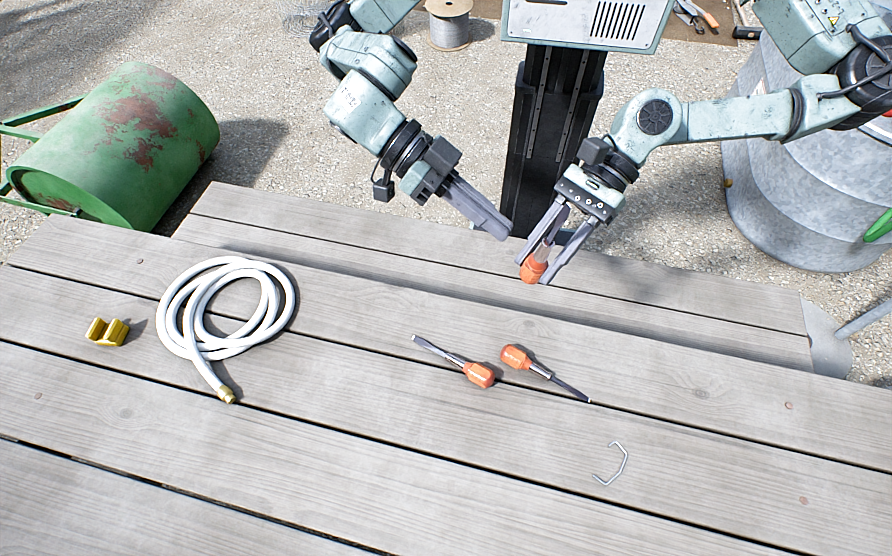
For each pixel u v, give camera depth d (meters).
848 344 1.580
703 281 1.221
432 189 0.517
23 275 0.898
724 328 1.144
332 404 0.744
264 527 0.649
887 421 0.712
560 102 1.001
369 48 0.527
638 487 0.667
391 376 0.768
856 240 1.571
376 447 0.706
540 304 1.193
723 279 1.223
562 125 1.050
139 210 1.686
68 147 1.551
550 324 0.817
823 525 0.636
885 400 0.730
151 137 1.716
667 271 1.241
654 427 0.714
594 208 0.557
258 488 0.677
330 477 0.683
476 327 0.816
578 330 0.809
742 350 1.111
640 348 0.788
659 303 1.187
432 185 0.517
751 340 1.125
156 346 0.808
